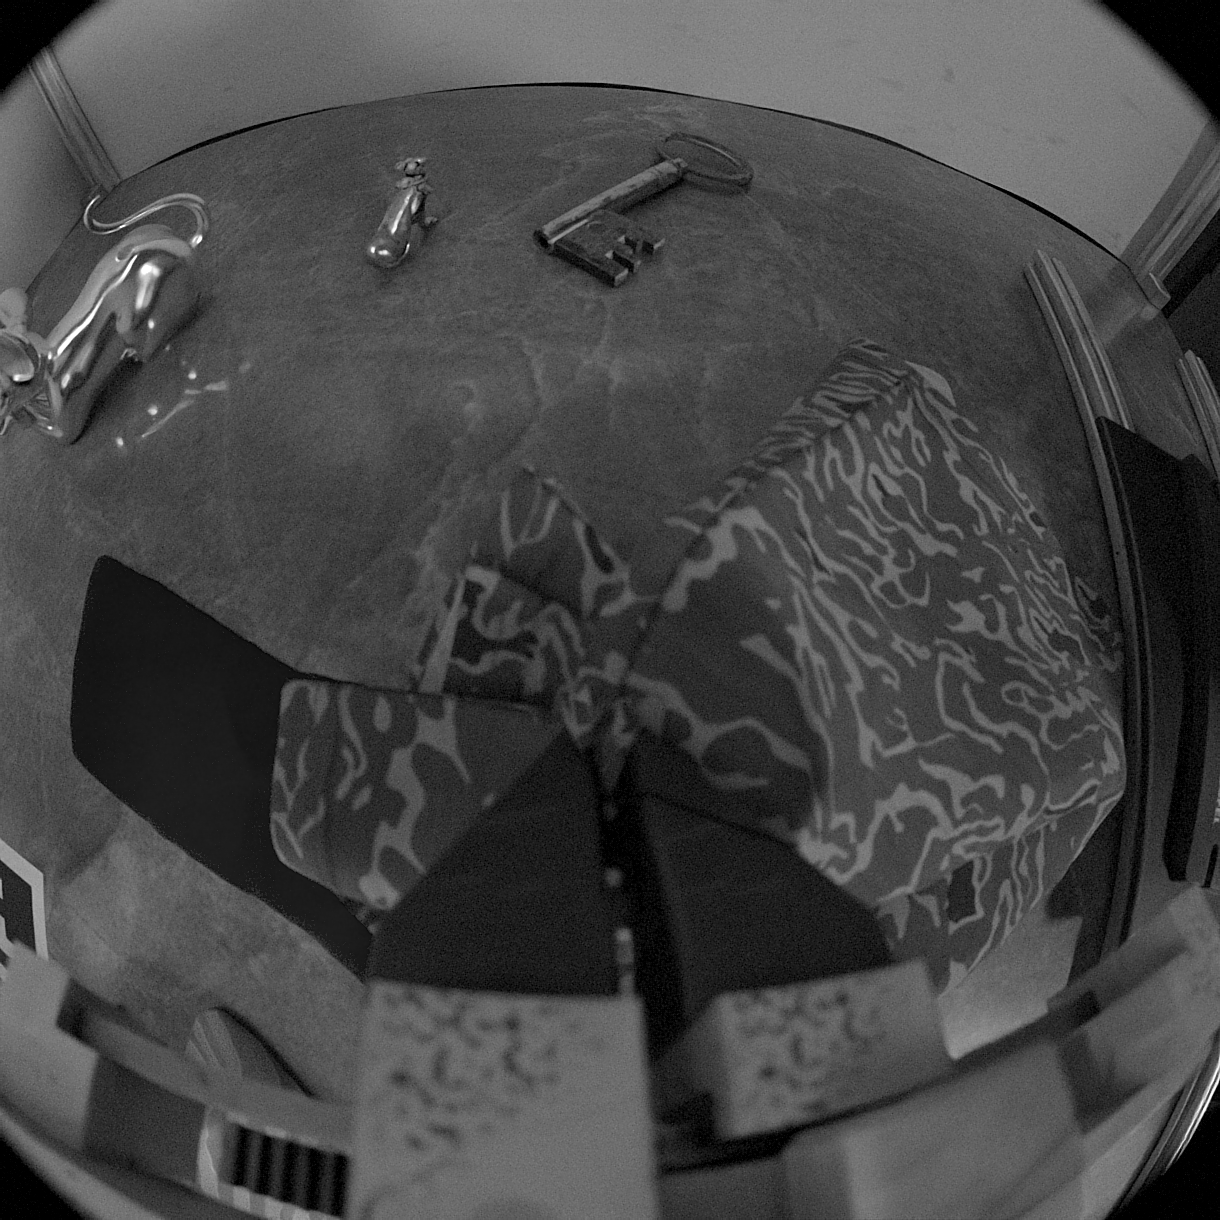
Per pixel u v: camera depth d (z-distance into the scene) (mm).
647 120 238
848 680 117
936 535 154
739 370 183
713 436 175
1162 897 105
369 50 215
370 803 108
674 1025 53
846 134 246
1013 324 200
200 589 160
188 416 180
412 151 230
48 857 130
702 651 108
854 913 61
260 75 219
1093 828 125
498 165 222
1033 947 128
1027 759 117
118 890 131
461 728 111
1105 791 112
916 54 177
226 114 248
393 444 174
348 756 112
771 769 98
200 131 258
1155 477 149
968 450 162
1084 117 153
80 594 160
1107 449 154
